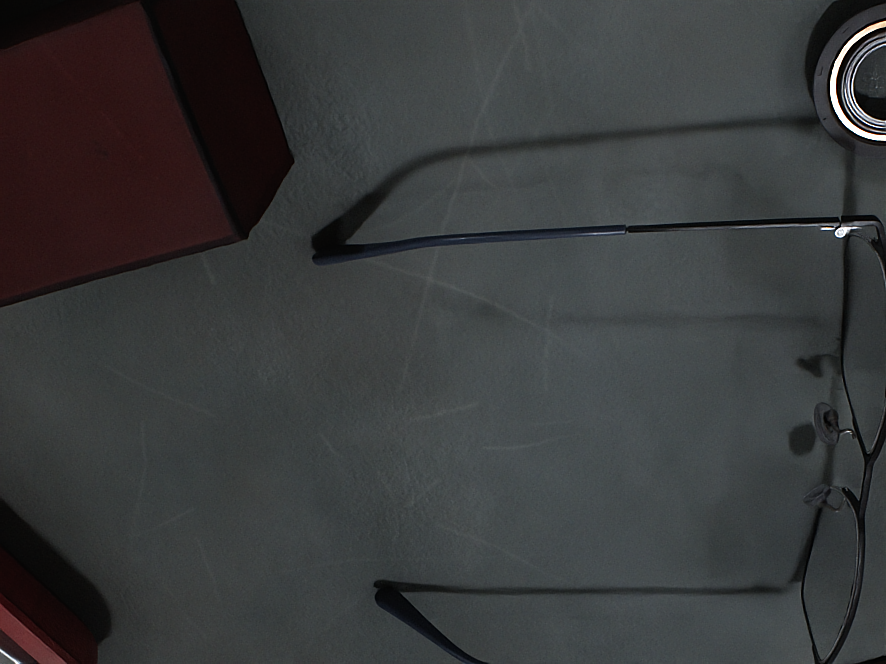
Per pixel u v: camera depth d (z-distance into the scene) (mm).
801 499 313
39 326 295
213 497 330
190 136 207
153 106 203
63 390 308
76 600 364
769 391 291
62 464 326
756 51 232
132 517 338
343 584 350
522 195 260
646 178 255
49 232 222
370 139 254
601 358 289
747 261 266
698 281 271
